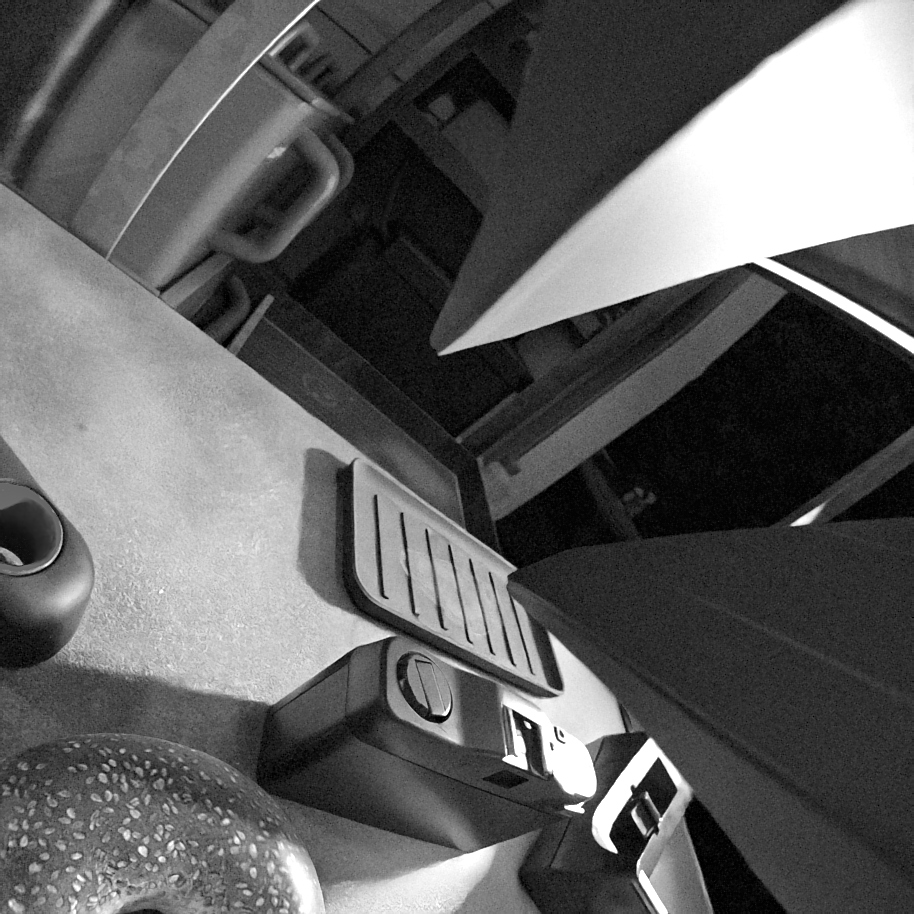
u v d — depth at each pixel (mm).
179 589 151
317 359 703
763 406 3943
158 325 209
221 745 134
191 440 191
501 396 877
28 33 144
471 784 138
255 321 549
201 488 182
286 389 583
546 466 1206
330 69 361
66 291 167
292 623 184
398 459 725
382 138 753
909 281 319
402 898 149
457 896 166
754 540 59
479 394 870
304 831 138
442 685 129
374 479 283
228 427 215
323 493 247
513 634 318
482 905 172
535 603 64
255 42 148
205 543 170
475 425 1220
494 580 338
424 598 260
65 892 64
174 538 160
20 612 85
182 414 194
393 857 157
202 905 86
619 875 164
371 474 281
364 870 145
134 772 86
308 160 304
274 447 235
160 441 176
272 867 97
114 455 155
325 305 727
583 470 2828
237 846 94
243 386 241
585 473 2804
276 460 231
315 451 263
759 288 917
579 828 206
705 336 995
